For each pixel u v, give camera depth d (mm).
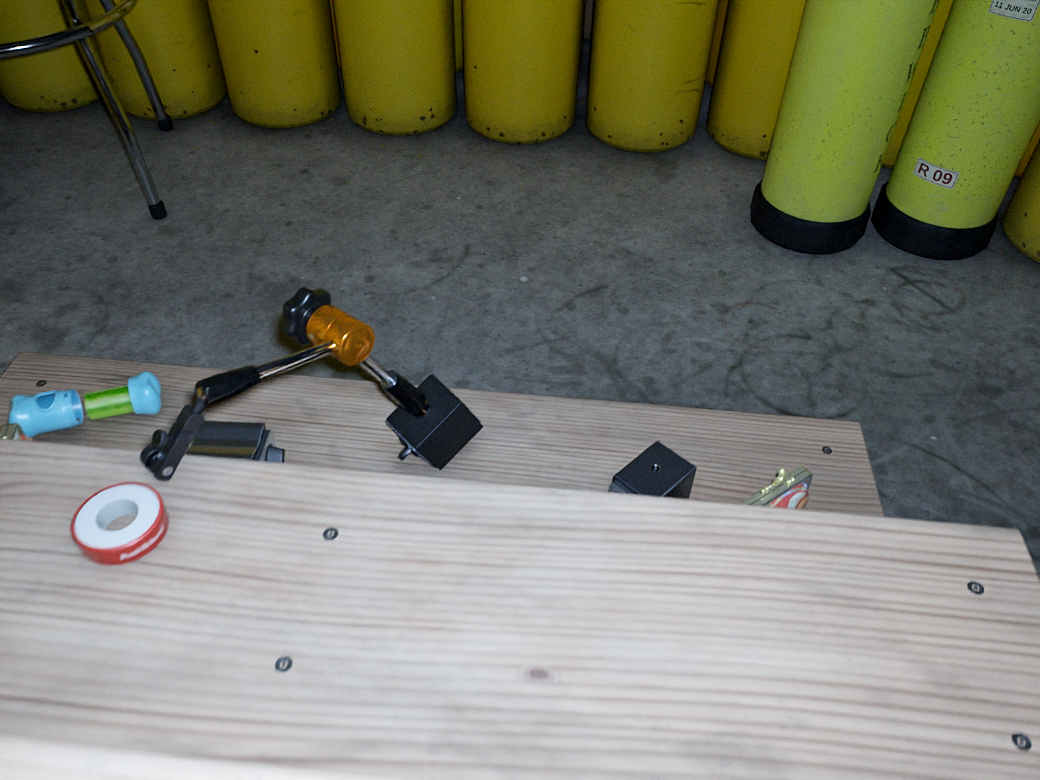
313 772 271
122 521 557
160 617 508
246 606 514
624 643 501
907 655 499
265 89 1701
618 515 568
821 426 879
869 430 1176
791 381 1244
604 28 1599
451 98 1768
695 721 468
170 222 1511
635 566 540
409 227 1513
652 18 1532
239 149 1701
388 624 507
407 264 1434
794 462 843
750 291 1398
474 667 488
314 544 547
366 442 852
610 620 512
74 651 491
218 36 1674
